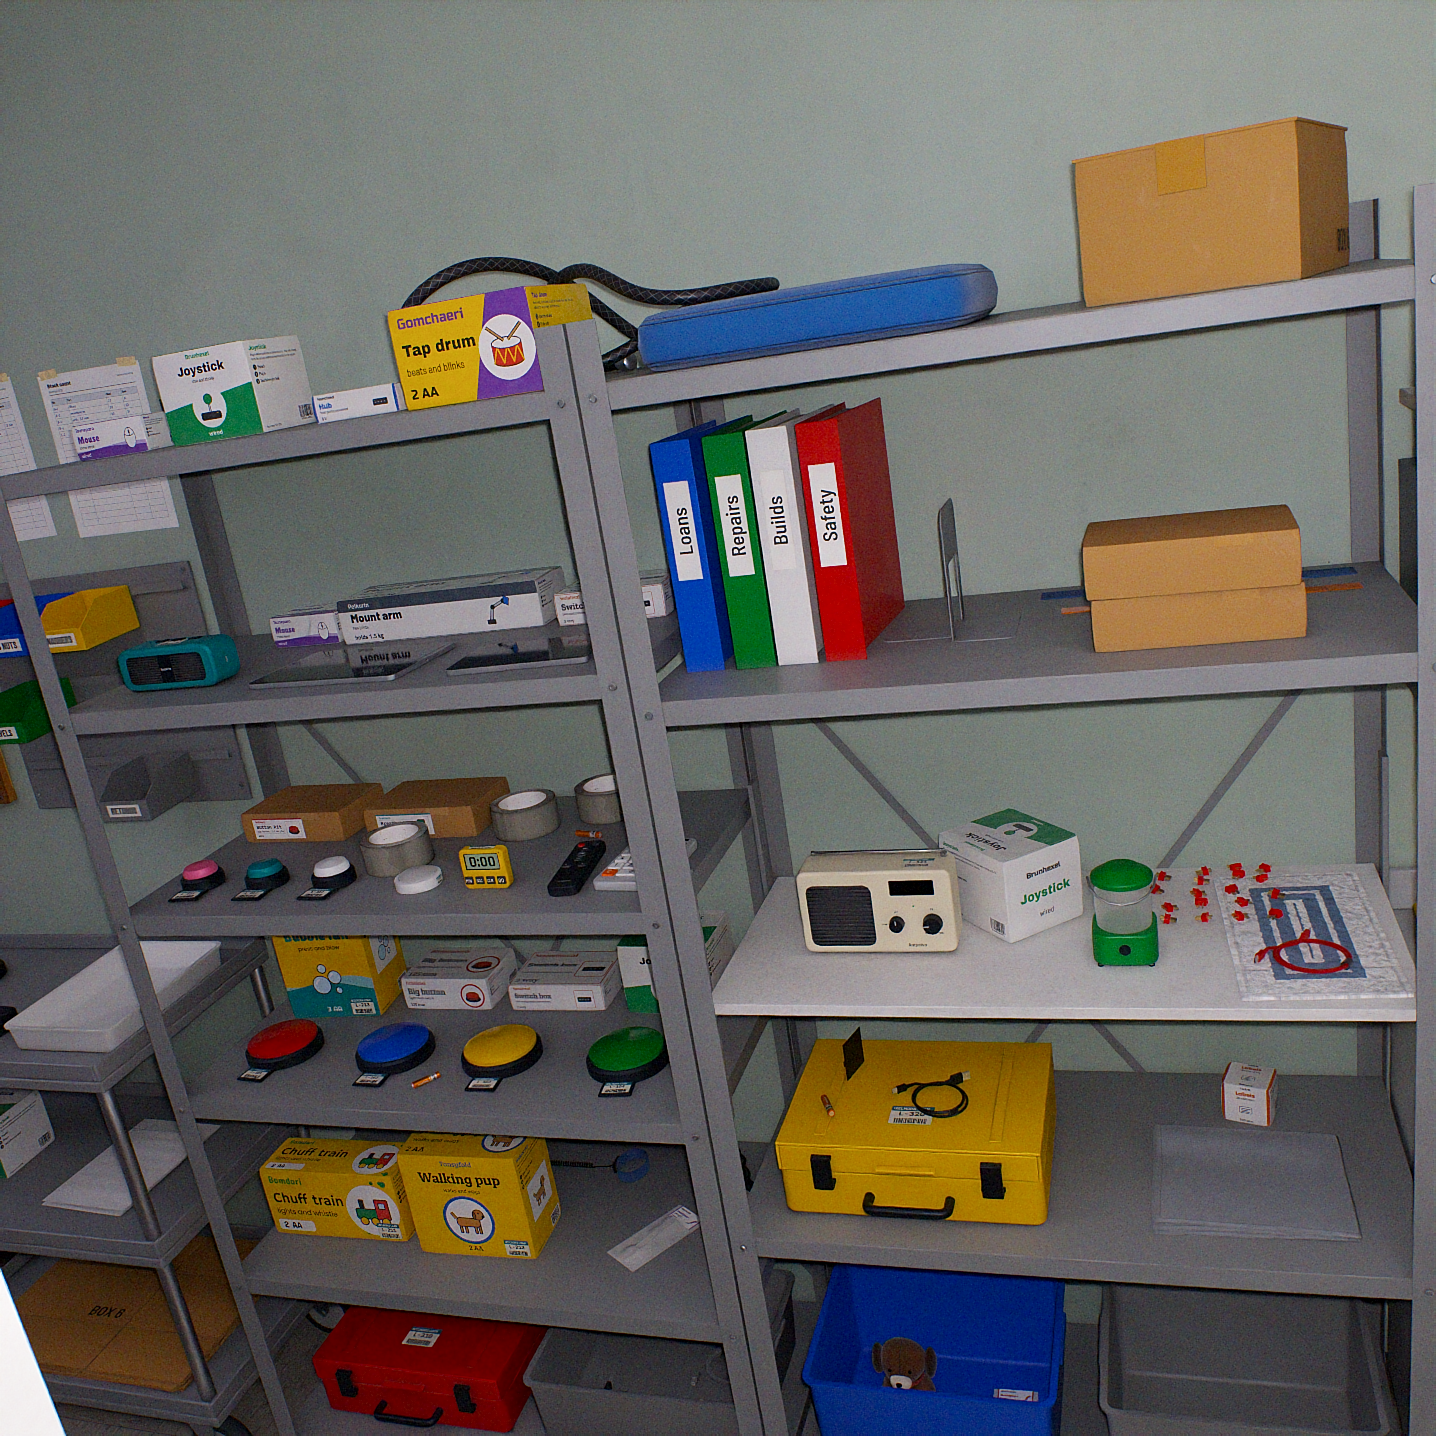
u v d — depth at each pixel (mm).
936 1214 1734
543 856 1936
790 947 1852
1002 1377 2133
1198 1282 1634
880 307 1400
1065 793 1938
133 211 2072
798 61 1723
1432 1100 1470
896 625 1775
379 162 1931
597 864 1874
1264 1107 1856
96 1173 2391
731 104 1765
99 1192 2327
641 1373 2265
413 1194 2107
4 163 2111
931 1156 1749
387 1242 2181
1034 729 1921
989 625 1692
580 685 1615
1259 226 1275
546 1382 2095
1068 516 1811
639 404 1480
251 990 2530
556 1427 2126
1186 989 1583
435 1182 2085
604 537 1541
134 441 1805
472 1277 2064
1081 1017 1586
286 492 2155
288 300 2044
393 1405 2235
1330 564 1733
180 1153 2420
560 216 1880
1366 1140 1800
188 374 1715
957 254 1744
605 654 1589
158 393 2165
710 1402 2004
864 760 2013
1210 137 1273
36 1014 2239
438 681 1701
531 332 1530
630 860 1824
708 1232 1829
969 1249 1723
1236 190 1276
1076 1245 1698
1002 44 1648
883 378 1823
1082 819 1944
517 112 1850
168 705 1819
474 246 1931
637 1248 2072
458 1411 2192
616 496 1520
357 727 2263
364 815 2110
